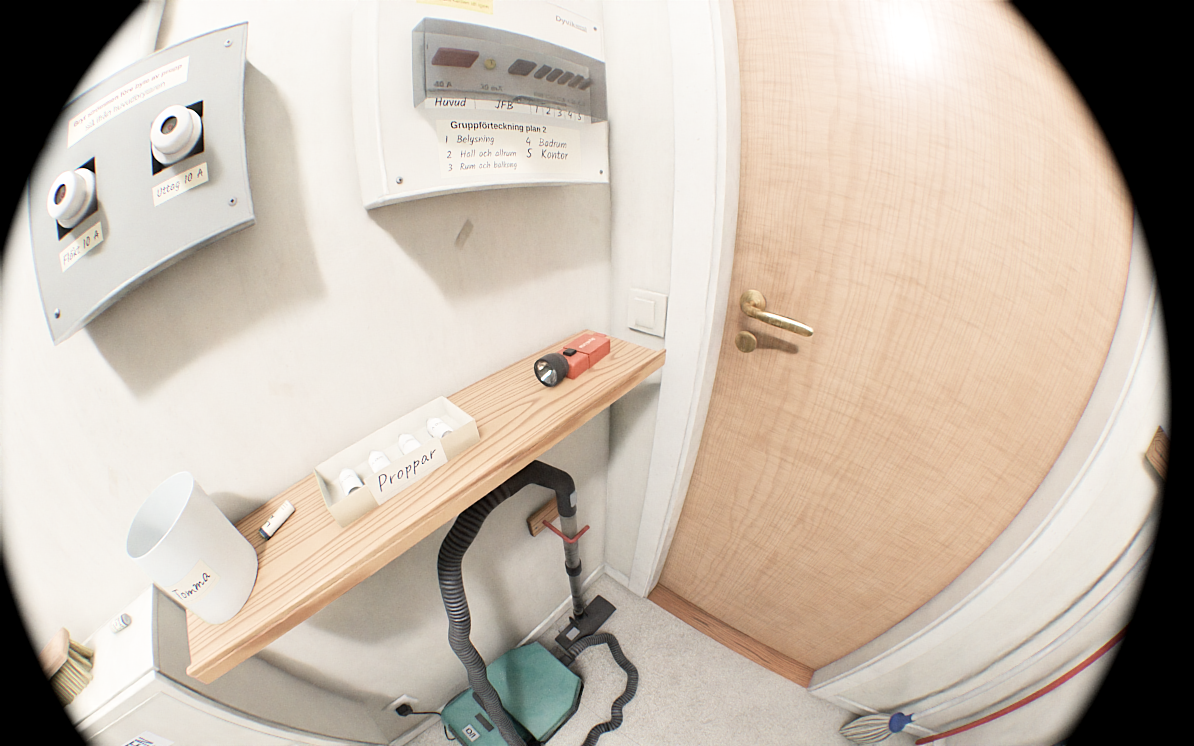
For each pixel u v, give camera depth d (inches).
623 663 35.07
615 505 38.00
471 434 13.48
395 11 4.47
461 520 16.91
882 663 17.86
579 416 15.38
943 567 14.55
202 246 5.28
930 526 15.24
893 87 6.54
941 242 9.49
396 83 6.34
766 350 21.19
